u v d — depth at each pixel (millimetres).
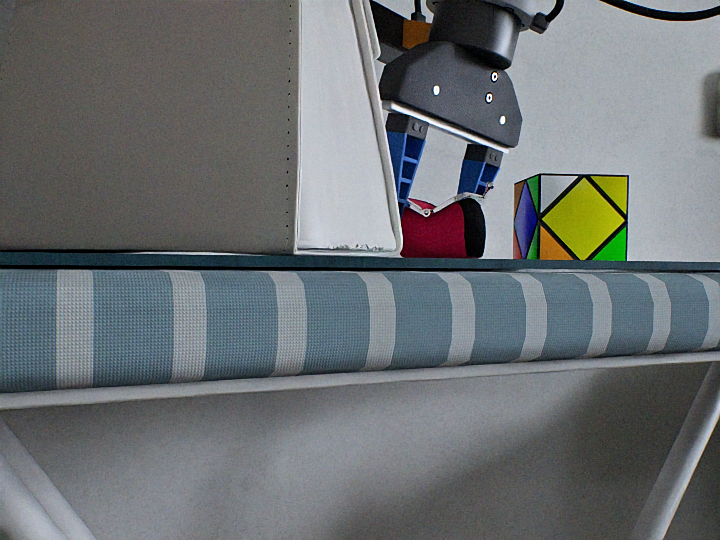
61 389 137
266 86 231
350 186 244
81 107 289
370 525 627
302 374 157
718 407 512
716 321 201
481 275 176
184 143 250
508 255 681
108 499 535
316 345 151
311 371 155
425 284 164
